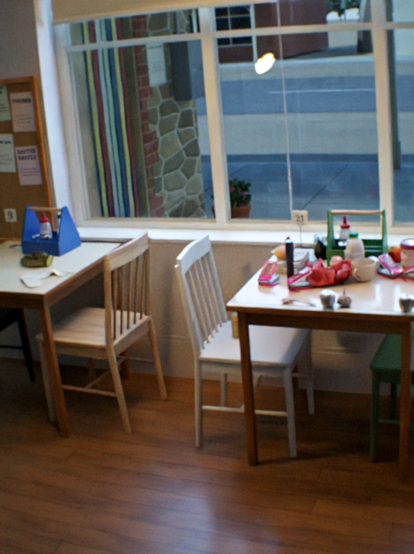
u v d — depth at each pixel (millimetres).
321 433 3465
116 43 3864
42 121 3971
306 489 3052
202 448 3433
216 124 3802
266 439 3461
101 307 4207
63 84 4037
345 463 3207
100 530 2887
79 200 4230
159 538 2819
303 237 3716
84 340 3552
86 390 3624
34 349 4476
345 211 3341
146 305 3769
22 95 3952
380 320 2846
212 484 3149
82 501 3087
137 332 3703
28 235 3978
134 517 2960
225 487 3120
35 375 4306
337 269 3193
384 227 3286
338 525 2800
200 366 3307
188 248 3321
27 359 4187
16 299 3449
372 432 3141
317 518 2857
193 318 3255
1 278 3591
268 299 3034
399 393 3717
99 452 3460
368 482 3052
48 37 3917
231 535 2805
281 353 3243
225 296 3905
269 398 3837
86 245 4010
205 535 2818
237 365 3251
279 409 3719
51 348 3457
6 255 3966
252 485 3117
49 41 3929
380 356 3124
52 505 3067
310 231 3801
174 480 3199
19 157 4081
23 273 3637
